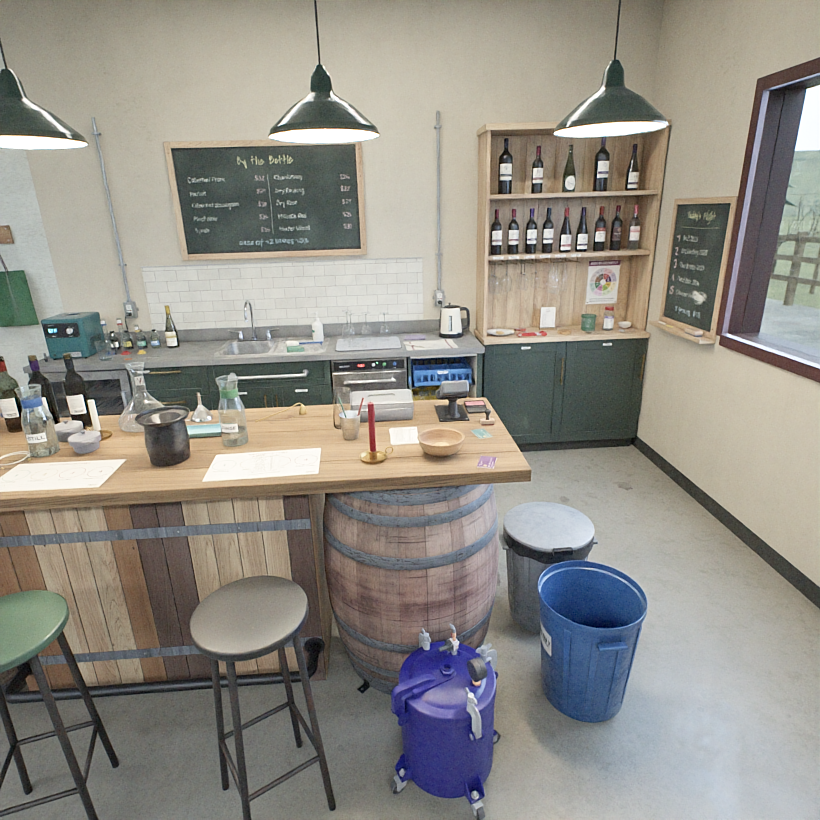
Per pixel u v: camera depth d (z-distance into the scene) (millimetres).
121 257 3824
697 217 3271
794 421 2607
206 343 3977
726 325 3083
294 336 4094
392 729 1990
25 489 1690
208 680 1951
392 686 2085
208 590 2006
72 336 3568
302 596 1572
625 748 1895
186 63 3490
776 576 2738
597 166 3689
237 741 1477
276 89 3570
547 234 3781
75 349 3598
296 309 4040
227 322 4039
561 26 3557
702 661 2245
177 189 3712
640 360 3978
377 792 1776
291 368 3611
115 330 4015
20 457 1928
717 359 3168
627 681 1974
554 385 4000
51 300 3916
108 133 3591
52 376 3518
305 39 3488
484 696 1652
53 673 2084
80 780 1573
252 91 3565
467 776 1677
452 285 4066
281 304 4021
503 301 4113
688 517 3273
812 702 2049
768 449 2790
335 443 1965
